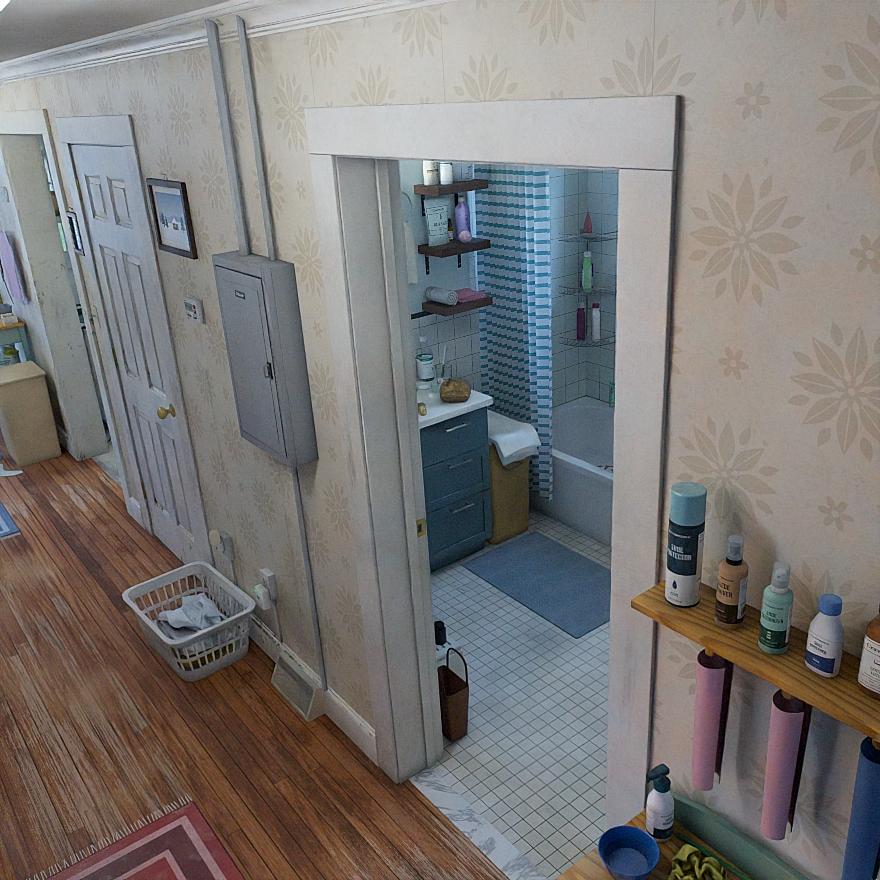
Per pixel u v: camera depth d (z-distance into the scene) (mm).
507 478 4221
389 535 2550
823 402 1240
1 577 4326
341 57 1966
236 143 2519
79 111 3619
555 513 4523
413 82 1783
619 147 1389
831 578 1313
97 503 5063
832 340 1202
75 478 5423
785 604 1293
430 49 1711
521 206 3910
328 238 2220
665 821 1653
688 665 1618
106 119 3335
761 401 1324
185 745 3121
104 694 3419
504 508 4273
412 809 2783
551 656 3474
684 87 1277
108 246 3828
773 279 1249
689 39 1247
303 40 2074
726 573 1360
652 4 1280
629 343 1491
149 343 3754
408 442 2481
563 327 4830
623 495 1610
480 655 3508
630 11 1314
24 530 4795
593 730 3067
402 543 2591
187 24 2466
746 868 1596
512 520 4338
